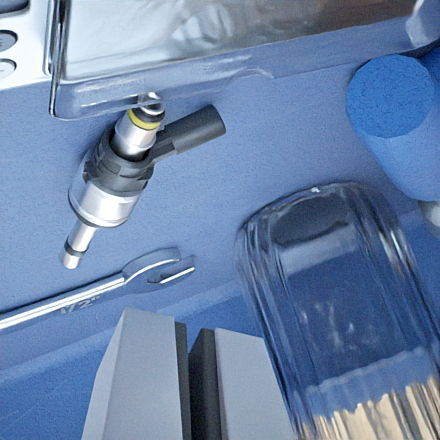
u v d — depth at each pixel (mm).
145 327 163
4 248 420
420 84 366
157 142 362
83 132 361
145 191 413
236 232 476
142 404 151
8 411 541
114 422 147
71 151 369
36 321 479
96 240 439
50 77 309
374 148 374
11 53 293
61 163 375
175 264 484
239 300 530
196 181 419
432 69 371
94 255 452
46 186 386
